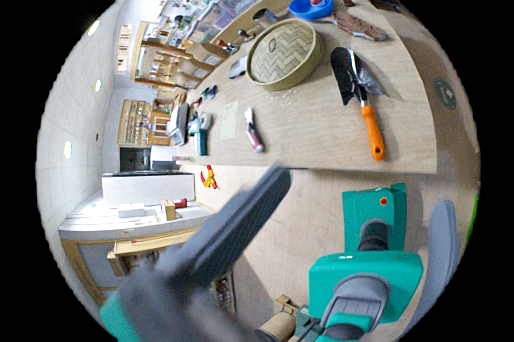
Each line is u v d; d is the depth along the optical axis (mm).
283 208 1426
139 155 6693
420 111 139
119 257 1016
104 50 1094
